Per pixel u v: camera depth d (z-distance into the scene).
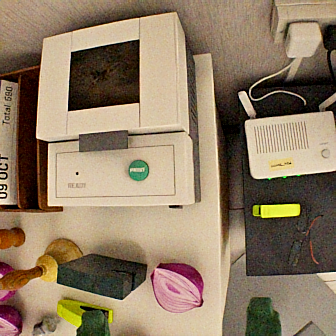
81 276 0.370
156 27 0.331
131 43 0.394
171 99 0.318
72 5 0.377
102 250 0.474
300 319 1.041
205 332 0.424
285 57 0.553
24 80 0.469
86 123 0.338
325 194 0.588
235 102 0.845
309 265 0.580
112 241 0.472
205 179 0.449
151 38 0.331
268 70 0.619
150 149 0.345
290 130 0.585
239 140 1.183
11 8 0.364
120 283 0.357
